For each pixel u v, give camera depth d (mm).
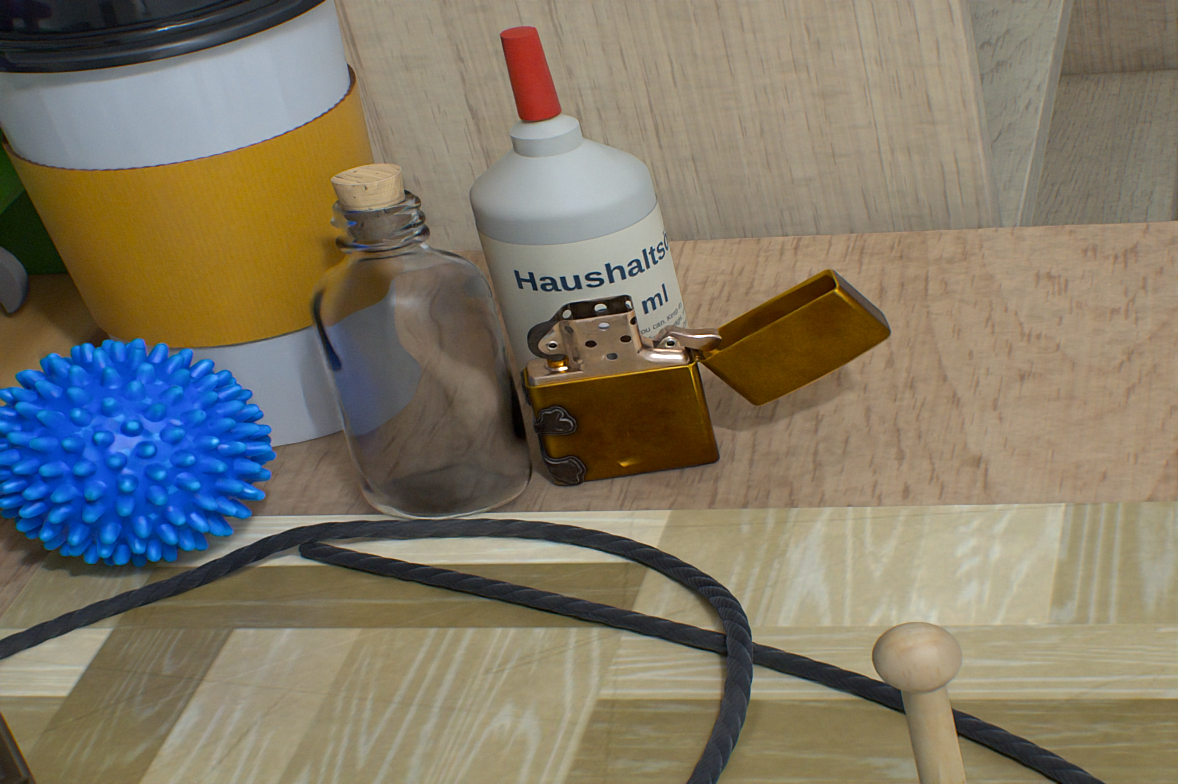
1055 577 560
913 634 376
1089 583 556
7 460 593
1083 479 600
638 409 618
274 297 640
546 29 746
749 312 618
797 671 538
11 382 705
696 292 718
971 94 735
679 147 764
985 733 507
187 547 602
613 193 625
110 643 592
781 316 619
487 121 770
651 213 636
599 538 594
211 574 606
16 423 595
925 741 386
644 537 600
